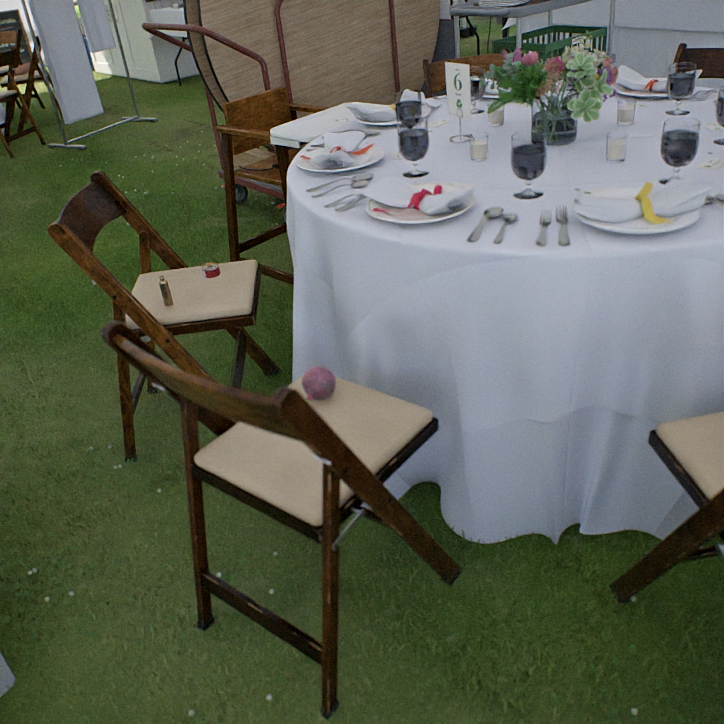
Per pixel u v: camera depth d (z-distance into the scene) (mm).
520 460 1672
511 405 1601
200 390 1130
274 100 2890
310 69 3622
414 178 1866
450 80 2057
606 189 1658
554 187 1707
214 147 5315
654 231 1387
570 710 1399
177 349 1991
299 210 1822
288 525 1334
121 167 5126
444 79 3182
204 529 1564
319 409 1546
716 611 1552
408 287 1576
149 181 4752
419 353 1674
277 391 1040
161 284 2014
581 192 1657
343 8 3620
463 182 1801
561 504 1721
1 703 1537
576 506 1769
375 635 1595
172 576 1803
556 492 1673
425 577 1707
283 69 3500
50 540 1956
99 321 3048
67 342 2932
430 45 4067
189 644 1624
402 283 1580
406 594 1683
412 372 1714
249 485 1369
